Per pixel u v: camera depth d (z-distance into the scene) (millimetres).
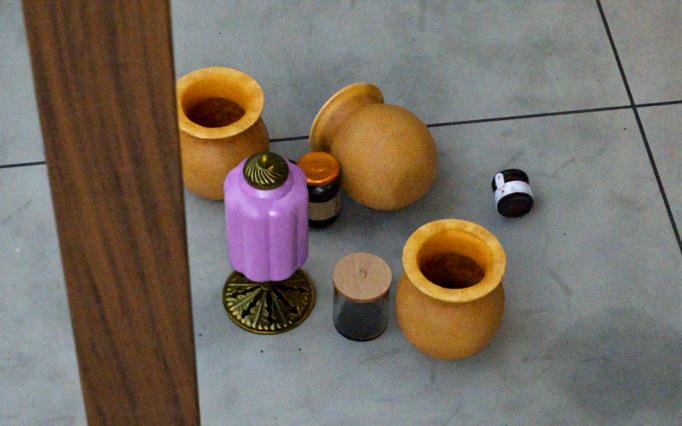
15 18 3161
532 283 2807
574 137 3005
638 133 3014
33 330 2731
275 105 3039
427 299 2606
